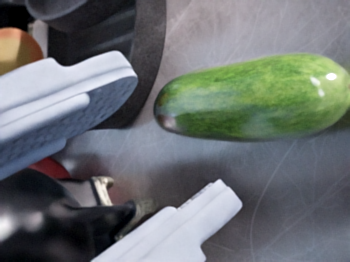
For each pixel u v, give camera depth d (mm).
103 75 116
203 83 153
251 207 174
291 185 157
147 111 231
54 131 117
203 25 193
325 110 118
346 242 137
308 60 122
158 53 215
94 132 281
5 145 98
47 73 105
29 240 167
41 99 100
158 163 225
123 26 242
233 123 141
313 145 149
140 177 239
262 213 169
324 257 144
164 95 173
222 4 182
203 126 155
